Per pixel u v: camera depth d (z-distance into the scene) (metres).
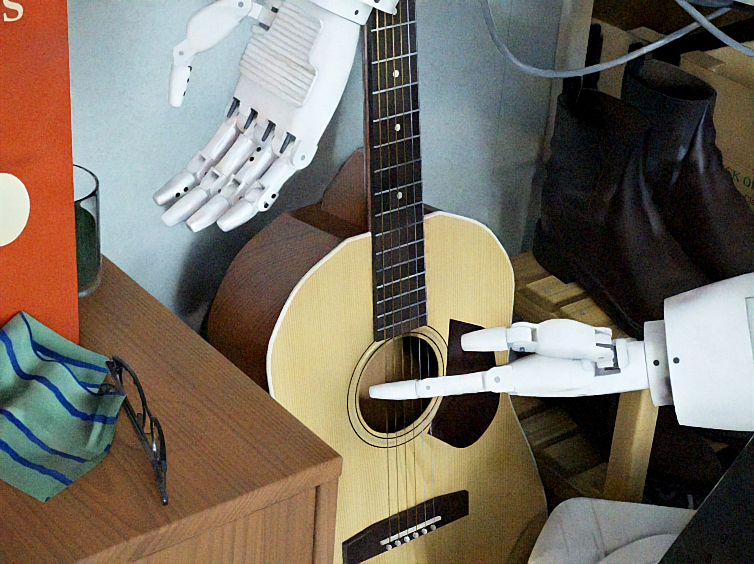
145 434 1.060
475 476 1.550
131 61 1.372
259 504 1.077
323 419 1.405
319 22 1.003
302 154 1.017
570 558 1.415
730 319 0.961
